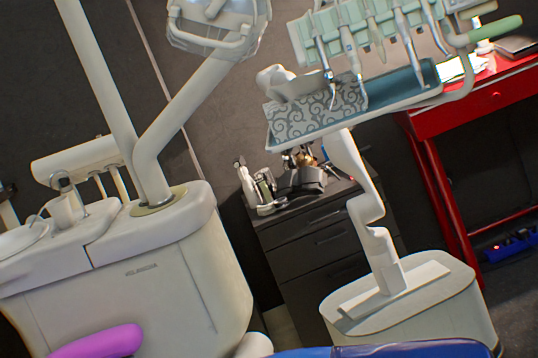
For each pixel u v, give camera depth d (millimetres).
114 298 3524
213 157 4798
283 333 4968
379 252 4066
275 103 3197
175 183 4383
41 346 3609
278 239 4433
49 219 3744
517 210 4987
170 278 3483
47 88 4255
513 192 4969
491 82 4404
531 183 4969
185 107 3443
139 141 3493
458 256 4927
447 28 2929
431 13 2904
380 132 4849
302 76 3127
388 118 4840
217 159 4802
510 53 4481
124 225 3496
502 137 4910
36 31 4205
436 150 4482
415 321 3935
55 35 4216
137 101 4300
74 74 4254
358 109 3139
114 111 3515
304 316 4512
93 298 3533
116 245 3452
